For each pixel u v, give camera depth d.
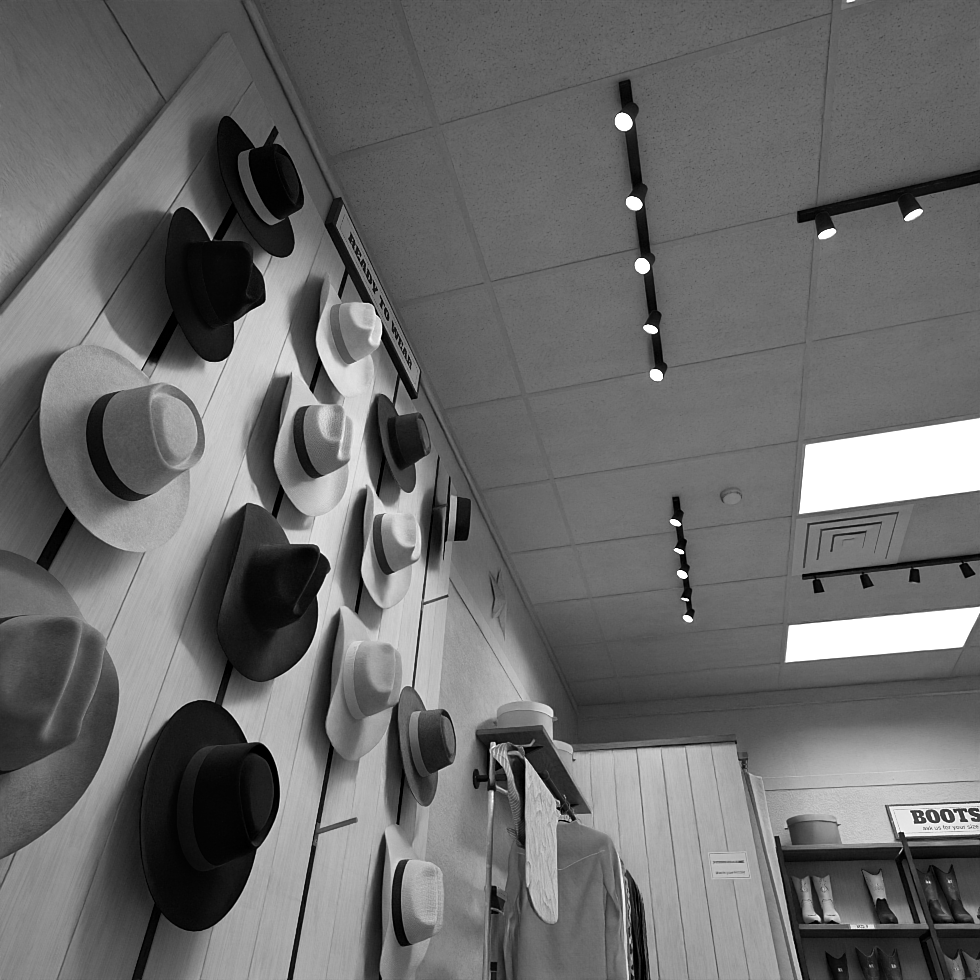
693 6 1.997
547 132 2.280
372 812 1.945
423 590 2.612
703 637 4.871
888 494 3.617
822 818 4.583
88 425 1.102
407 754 2.135
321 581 1.535
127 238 1.324
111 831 1.086
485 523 3.760
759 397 3.135
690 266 2.639
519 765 2.460
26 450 1.040
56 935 0.971
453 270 2.688
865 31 2.030
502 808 3.274
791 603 4.482
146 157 1.415
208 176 1.624
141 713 1.181
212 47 1.757
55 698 0.834
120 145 1.377
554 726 4.778
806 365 2.979
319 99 2.226
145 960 1.112
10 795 0.882
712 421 3.260
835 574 4.157
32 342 1.080
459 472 3.410
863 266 2.614
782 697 5.451
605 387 3.121
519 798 2.331
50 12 1.249
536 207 2.480
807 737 5.217
